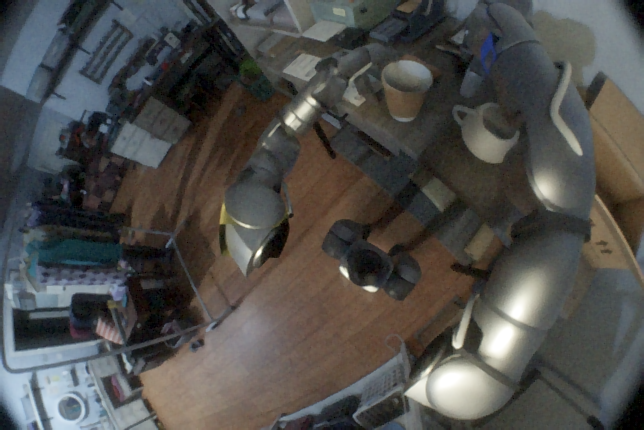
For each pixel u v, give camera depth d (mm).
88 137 2707
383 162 1083
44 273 413
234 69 2144
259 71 1497
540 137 73
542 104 68
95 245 729
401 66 321
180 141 2168
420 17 365
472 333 117
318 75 269
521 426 231
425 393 104
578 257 59
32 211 446
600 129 133
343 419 691
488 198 308
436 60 395
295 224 1393
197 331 1513
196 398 1377
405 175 1028
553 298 63
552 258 69
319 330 1184
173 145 2219
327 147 1217
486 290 112
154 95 1577
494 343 84
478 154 299
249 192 200
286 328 1257
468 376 84
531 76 69
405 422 435
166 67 1394
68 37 567
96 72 1091
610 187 155
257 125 1724
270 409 1136
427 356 138
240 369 1297
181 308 1632
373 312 1105
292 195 1447
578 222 60
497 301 95
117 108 1467
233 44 1901
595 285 331
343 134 1200
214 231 1639
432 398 97
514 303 82
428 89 282
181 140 2170
